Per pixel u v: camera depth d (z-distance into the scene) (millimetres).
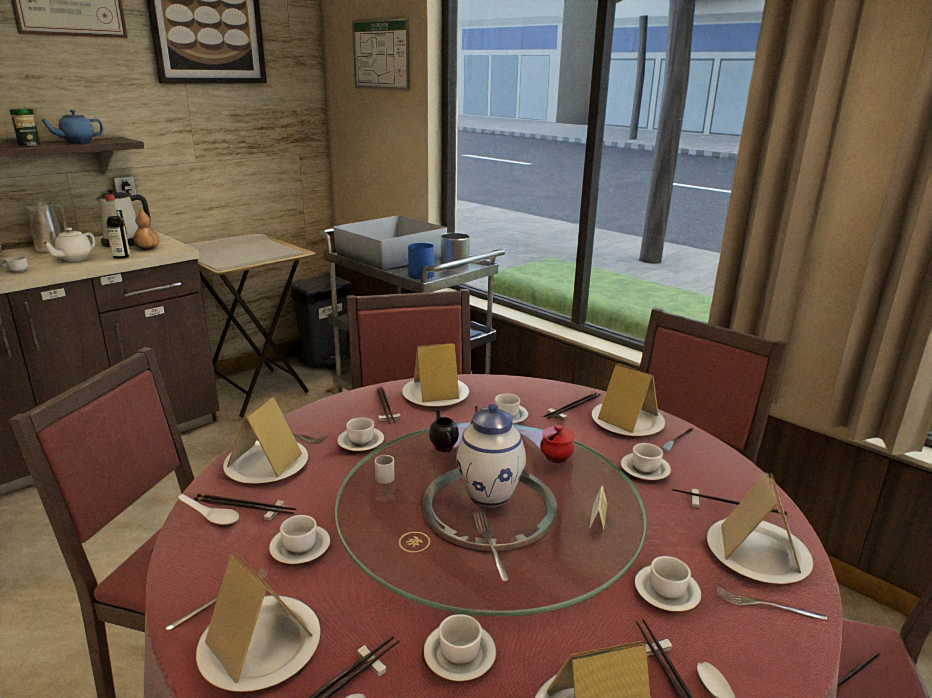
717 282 2278
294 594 1225
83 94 2928
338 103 3691
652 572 1216
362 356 2348
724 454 1700
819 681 1067
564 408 1897
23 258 2594
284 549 1328
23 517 2601
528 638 1139
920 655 2049
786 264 2110
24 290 2522
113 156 3084
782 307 2171
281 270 3885
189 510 1451
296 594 1225
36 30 2743
